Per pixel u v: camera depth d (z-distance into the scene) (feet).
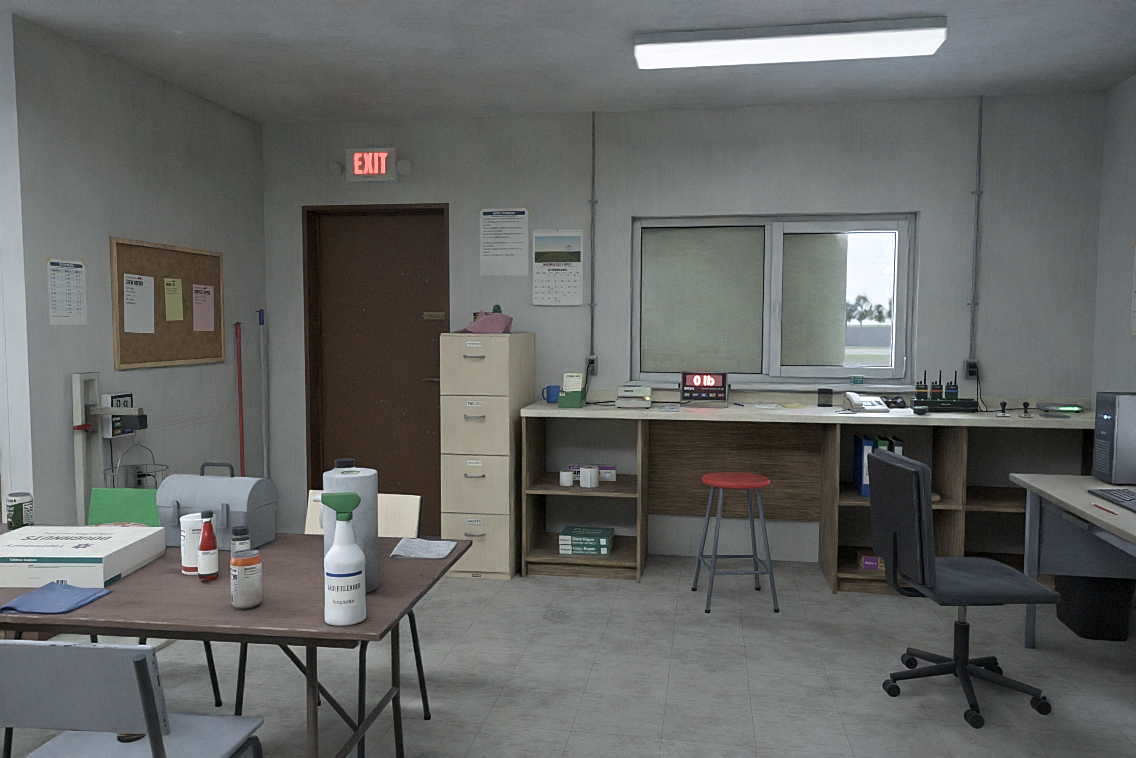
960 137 15.174
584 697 10.240
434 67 13.390
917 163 15.319
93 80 12.635
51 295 11.870
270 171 17.354
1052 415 13.655
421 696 9.584
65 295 12.124
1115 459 11.043
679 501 16.331
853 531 15.931
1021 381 15.278
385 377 17.791
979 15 11.131
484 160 16.612
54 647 5.097
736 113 15.775
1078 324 15.063
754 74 13.716
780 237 16.055
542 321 16.636
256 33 11.881
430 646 11.834
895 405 15.595
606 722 9.605
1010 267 15.182
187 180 14.892
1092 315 15.017
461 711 9.866
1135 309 13.595
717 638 12.170
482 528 14.842
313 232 17.608
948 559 10.742
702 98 15.172
